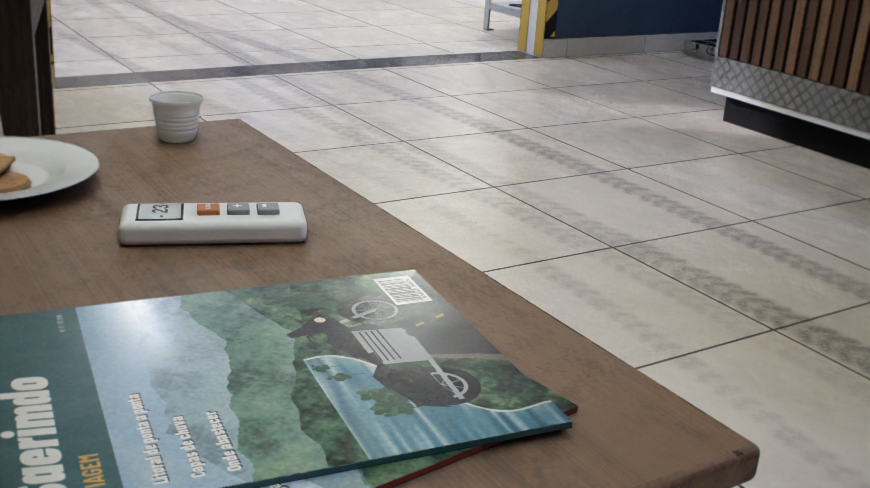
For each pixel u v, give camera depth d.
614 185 2.402
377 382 0.551
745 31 2.906
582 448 0.516
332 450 0.486
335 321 0.618
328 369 0.561
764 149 2.809
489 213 2.158
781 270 1.954
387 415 0.519
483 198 2.249
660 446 0.522
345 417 0.515
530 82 3.444
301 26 4.213
